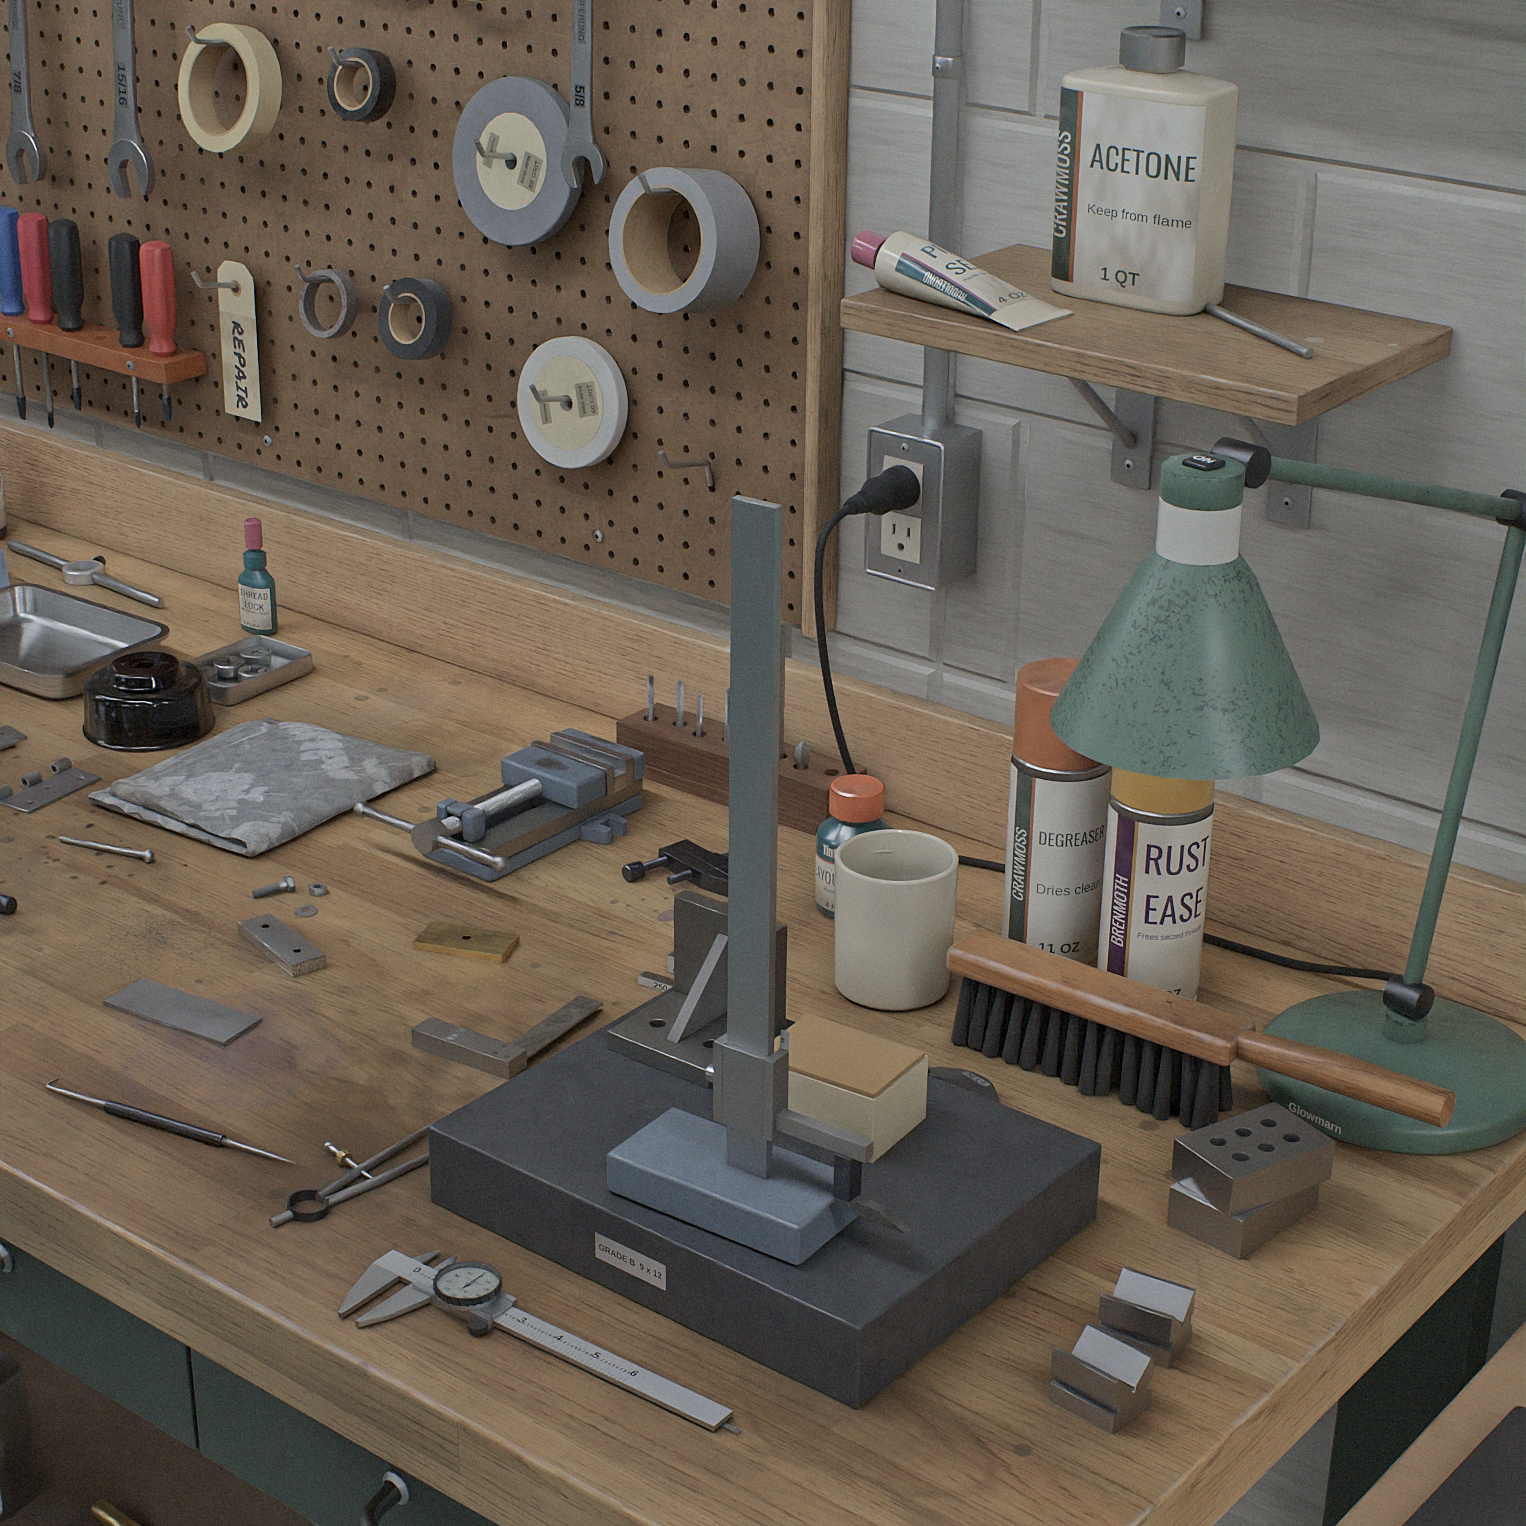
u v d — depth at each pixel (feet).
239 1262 4.994
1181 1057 5.480
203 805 6.660
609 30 6.536
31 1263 5.659
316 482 7.720
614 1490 4.425
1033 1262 4.996
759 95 6.318
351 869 6.464
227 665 7.492
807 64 6.205
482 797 6.637
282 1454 5.282
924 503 6.303
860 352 6.484
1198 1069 5.462
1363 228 5.574
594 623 7.230
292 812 6.615
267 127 7.239
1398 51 5.404
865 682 6.774
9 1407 7.593
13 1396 7.598
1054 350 5.341
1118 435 6.012
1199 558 4.500
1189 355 5.274
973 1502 4.408
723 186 6.374
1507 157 5.332
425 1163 5.308
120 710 7.032
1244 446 4.545
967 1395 4.664
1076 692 4.632
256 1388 5.264
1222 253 5.563
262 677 7.403
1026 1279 4.978
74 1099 5.503
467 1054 5.635
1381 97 5.458
